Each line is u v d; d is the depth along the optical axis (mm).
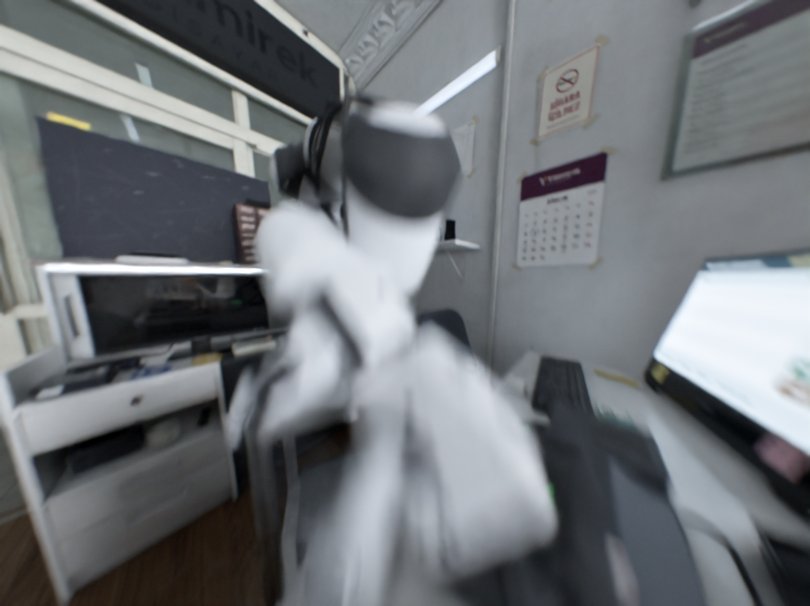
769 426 372
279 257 162
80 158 926
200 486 899
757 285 467
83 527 691
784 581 230
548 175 986
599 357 929
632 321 846
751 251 650
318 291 138
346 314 130
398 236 173
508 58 1041
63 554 669
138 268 928
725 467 390
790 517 309
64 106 2328
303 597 173
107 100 981
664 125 741
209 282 1012
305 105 1578
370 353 131
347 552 59
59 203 892
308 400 142
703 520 305
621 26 786
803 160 582
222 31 1221
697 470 384
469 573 112
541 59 963
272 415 121
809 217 584
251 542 838
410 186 137
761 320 437
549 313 1045
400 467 87
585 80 867
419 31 1400
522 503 93
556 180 968
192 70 1916
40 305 912
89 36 1645
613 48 806
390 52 1596
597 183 874
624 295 854
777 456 347
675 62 711
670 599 167
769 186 620
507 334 1201
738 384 438
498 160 1138
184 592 705
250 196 1376
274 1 1432
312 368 122
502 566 115
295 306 149
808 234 588
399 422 122
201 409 1082
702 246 712
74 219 918
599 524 207
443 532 111
